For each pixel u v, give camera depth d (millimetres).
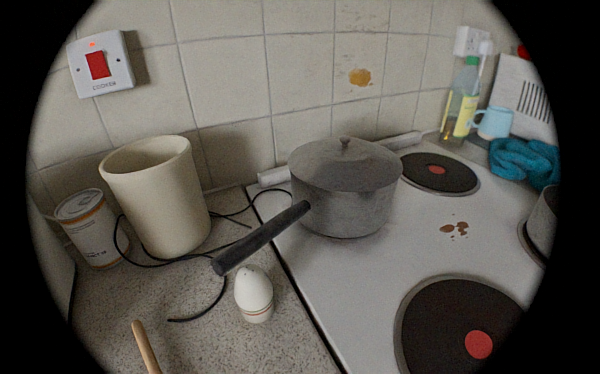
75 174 367
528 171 470
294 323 265
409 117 665
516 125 667
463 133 609
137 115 373
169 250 338
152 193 284
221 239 384
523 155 489
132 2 292
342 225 337
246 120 462
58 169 348
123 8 290
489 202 421
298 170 343
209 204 465
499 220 378
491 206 411
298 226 396
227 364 228
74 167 361
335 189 303
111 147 376
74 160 356
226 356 235
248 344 246
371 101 575
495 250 325
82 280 312
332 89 512
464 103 565
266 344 246
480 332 224
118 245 339
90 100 329
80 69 281
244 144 485
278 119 491
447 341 222
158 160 374
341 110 550
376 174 315
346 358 226
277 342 247
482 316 238
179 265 341
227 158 484
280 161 545
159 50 342
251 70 420
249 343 247
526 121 632
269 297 252
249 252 225
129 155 341
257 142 496
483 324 229
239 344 246
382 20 479
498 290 262
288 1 386
